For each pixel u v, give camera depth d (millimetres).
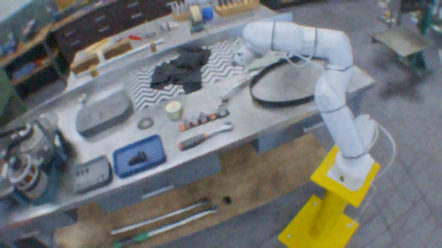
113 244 1247
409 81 2127
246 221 1521
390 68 2309
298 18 3325
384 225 1288
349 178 815
